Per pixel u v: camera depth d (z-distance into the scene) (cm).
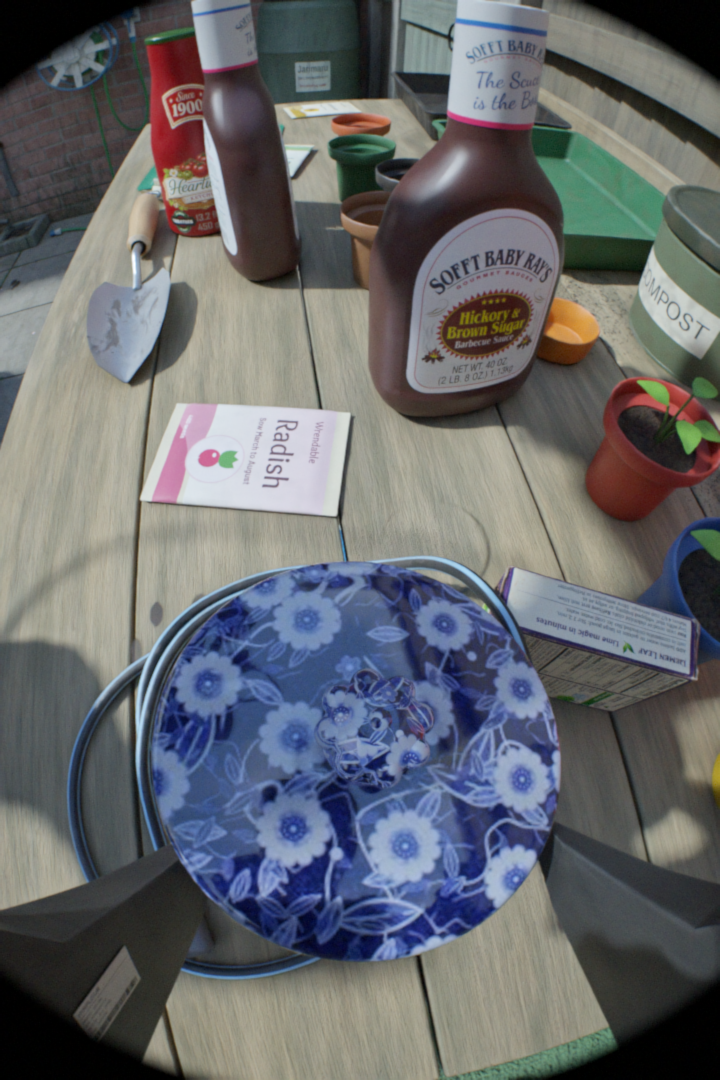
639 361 36.4
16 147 173.2
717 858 19.0
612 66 49.9
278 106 71.1
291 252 37.5
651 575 26.9
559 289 40.9
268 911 7.5
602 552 27.7
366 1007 16.3
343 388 33.6
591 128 56.6
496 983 16.8
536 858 8.7
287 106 70.9
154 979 6.7
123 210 49.2
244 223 33.8
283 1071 14.4
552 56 66.5
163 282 37.9
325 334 36.5
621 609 18.3
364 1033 15.6
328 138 60.3
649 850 19.7
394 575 12.2
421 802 8.9
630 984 5.8
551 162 58.4
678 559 21.4
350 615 11.2
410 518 28.5
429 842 8.5
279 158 30.6
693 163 48.1
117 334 35.8
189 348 35.7
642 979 5.5
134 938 6.5
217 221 43.6
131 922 6.5
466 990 16.7
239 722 9.4
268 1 126.8
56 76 137.8
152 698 22.0
